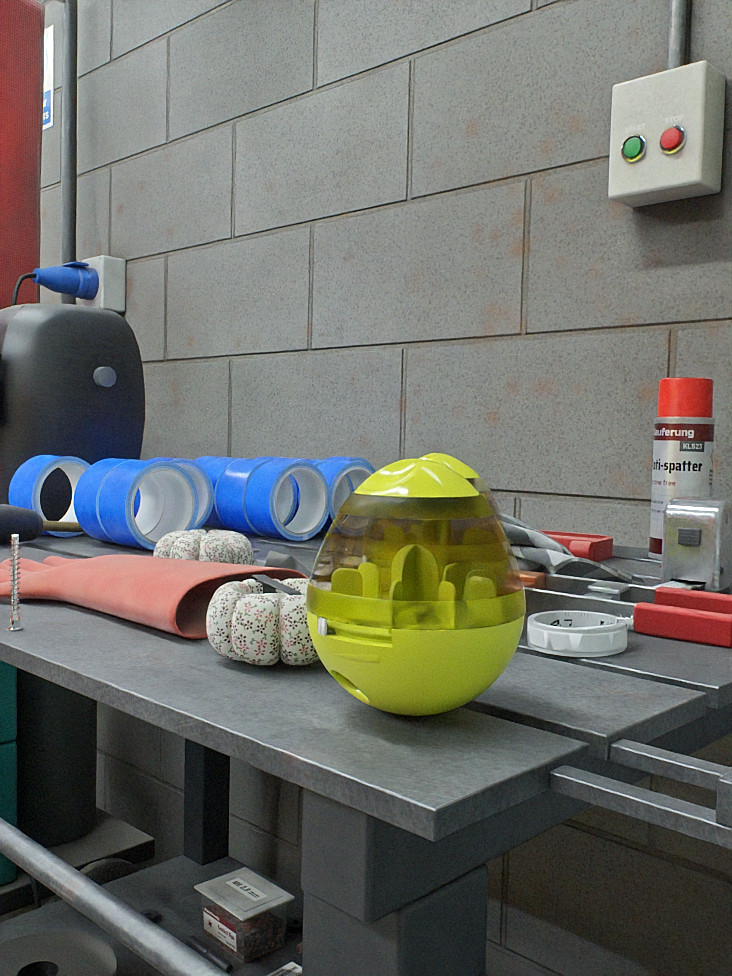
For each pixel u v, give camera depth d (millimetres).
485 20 1336
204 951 1332
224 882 1399
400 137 1455
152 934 454
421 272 1432
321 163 1583
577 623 591
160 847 1982
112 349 1250
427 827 315
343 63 1540
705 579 699
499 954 1358
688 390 986
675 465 992
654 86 1092
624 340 1194
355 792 339
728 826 314
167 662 504
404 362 1461
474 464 1369
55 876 516
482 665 386
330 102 1564
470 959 401
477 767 354
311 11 1591
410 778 341
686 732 548
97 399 1231
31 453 1199
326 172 1574
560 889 1282
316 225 1595
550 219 1267
